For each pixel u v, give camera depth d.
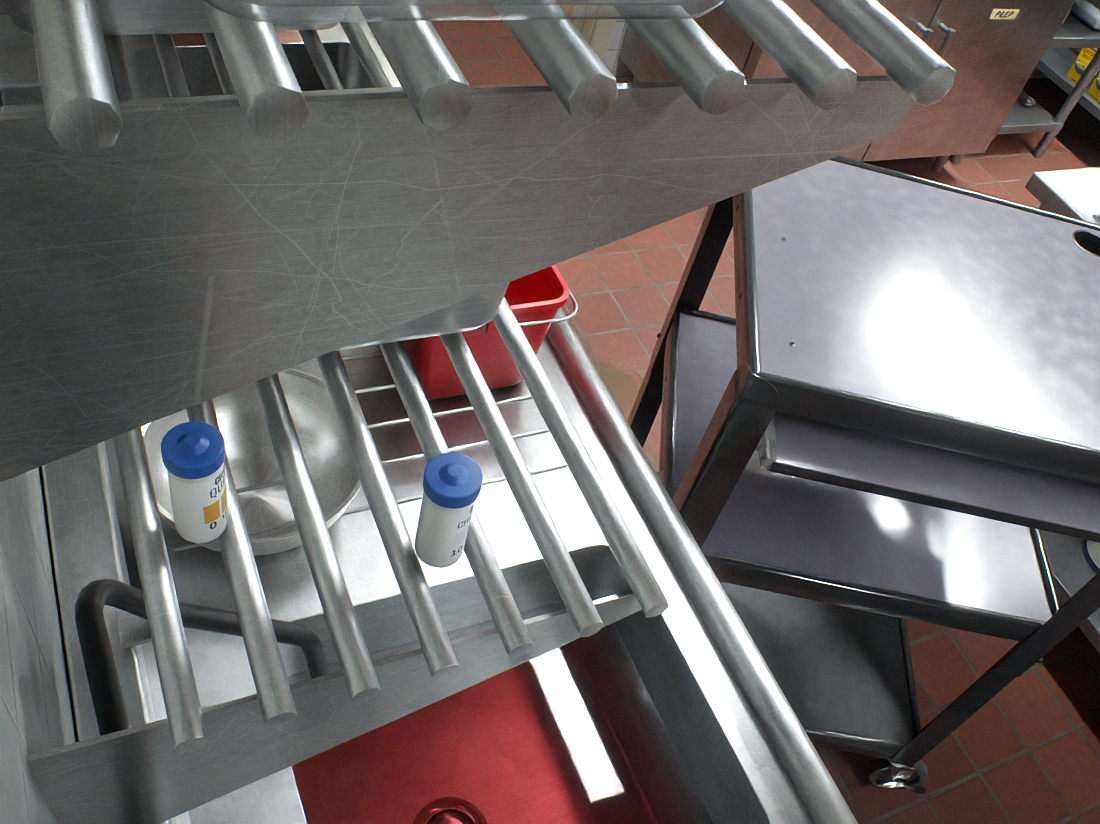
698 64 0.288
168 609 0.500
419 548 0.545
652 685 1.198
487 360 1.258
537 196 0.316
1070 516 1.294
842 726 1.892
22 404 0.293
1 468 0.309
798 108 0.334
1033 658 1.593
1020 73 3.394
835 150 0.358
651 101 0.306
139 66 1.709
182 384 0.315
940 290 1.415
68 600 0.766
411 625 1.158
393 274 0.316
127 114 0.239
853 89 0.311
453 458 0.516
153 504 0.541
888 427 1.242
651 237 3.127
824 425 1.308
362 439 0.598
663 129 0.316
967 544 1.624
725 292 3.022
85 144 0.221
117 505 1.079
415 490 1.193
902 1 2.916
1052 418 1.278
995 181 3.873
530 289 1.305
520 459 0.616
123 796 0.518
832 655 1.995
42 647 0.619
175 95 0.791
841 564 1.540
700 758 1.121
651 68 3.380
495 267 0.333
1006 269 1.491
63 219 0.253
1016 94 3.474
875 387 1.243
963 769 2.105
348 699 0.538
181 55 1.726
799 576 1.497
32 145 0.235
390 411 1.266
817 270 1.382
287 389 1.174
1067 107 3.910
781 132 0.340
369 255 0.306
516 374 1.311
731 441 1.283
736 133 0.331
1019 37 3.249
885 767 1.963
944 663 2.280
